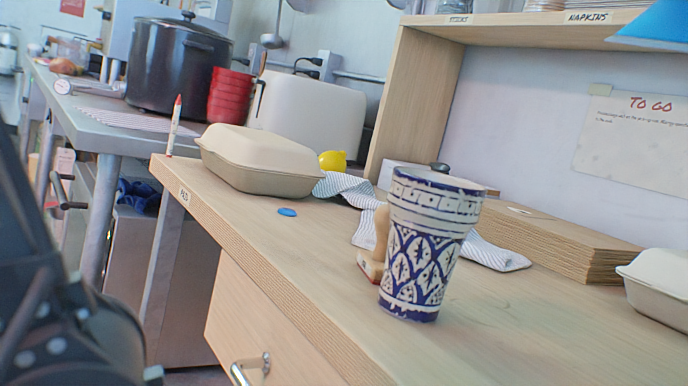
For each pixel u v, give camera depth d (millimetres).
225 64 1658
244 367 521
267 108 1316
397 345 418
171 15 2108
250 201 781
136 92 1585
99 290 1319
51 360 251
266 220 696
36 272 250
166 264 995
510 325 518
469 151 1188
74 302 275
